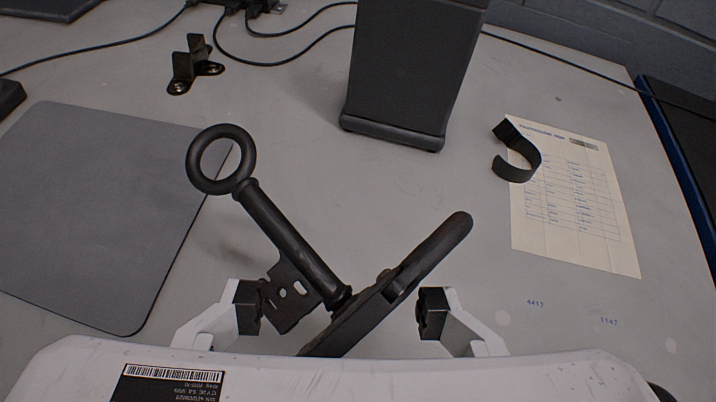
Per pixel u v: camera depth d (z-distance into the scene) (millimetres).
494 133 376
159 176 298
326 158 337
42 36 424
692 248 318
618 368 110
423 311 155
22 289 220
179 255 260
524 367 113
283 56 435
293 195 307
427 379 108
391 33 278
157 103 360
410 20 267
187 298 241
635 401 97
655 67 553
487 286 273
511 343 246
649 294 280
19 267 229
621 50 529
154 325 226
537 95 448
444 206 318
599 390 103
